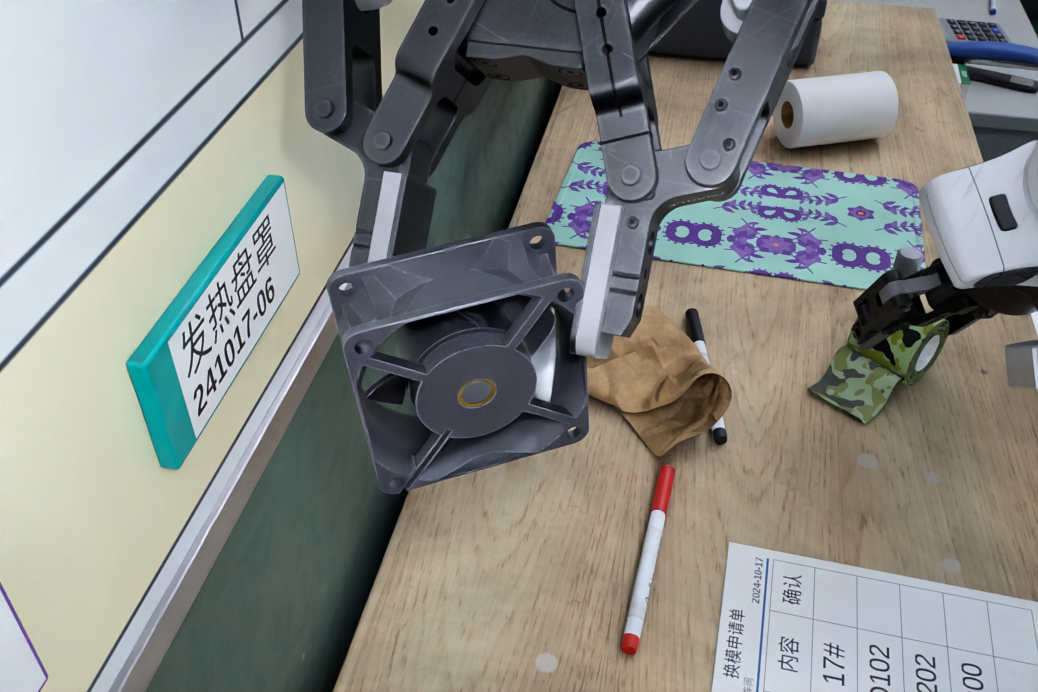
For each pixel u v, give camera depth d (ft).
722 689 1.839
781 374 2.517
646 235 0.806
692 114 3.600
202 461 1.164
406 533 2.123
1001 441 2.338
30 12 0.772
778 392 2.466
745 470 2.265
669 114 3.599
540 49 0.824
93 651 0.982
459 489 2.219
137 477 1.023
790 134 3.348
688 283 2.813
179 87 1.006
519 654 1.899
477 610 1.975
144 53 0.936
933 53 4.011
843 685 1.846
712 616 1.966
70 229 0.858
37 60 0.788
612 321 0.811
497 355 0.818
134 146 0.939
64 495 0.900
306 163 1.360
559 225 3.027
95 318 0.912
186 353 1.041
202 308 1.064
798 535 2.122
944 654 1.896
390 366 0.791
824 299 2.757
